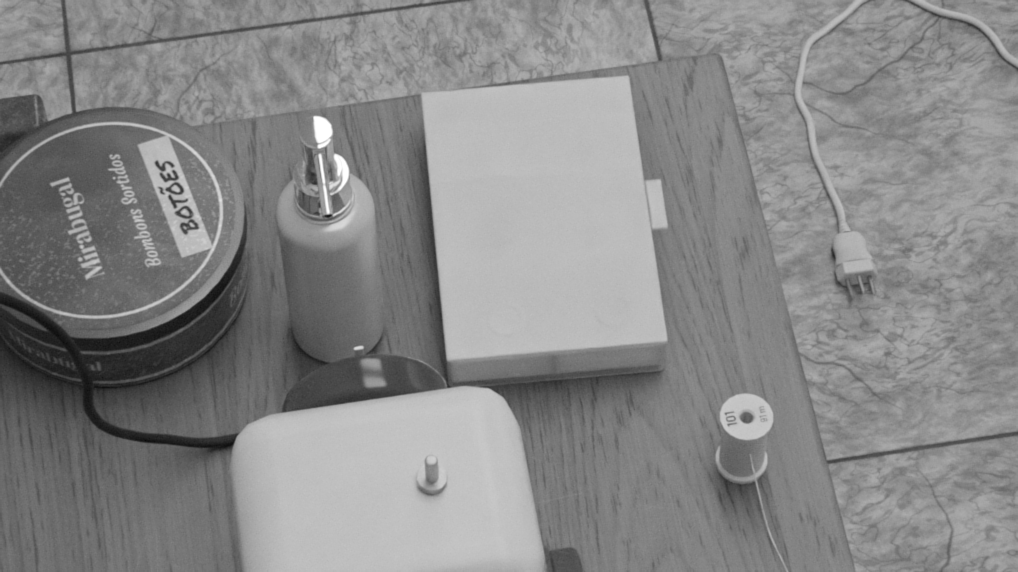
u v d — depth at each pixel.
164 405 1.479
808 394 1.480
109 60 2.547
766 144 2.487
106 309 1.447
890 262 2.418
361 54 2.547
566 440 1.465
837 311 2.391
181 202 1.483
